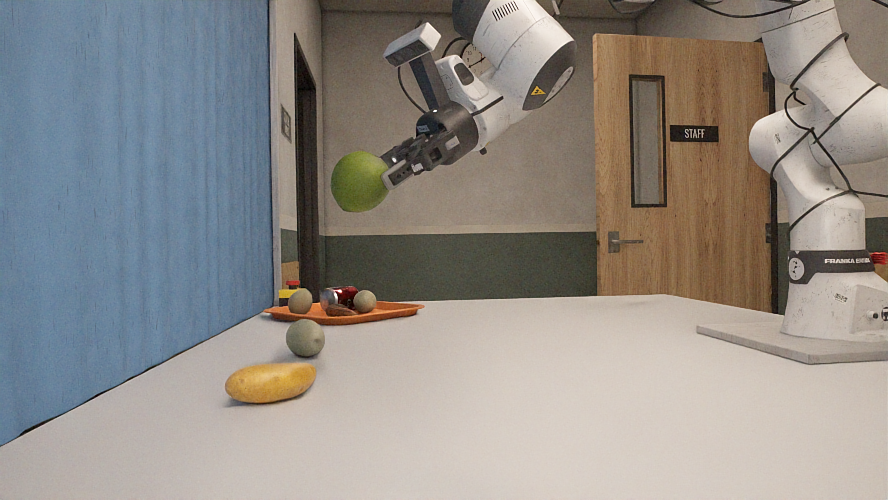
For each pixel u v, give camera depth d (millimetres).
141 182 841
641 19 4245
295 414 608
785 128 953
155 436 538
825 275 905
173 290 963
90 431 553
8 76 533
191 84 1055
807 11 853
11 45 539
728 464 446
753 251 2853
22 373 555
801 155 938
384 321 1349
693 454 470
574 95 4297
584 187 4316
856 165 2319
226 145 1279
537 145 4272
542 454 480
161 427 566
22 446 508
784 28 877
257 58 1600
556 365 830
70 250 639
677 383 707
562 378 749
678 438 509
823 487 396
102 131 724
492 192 4240
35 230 583
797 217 942
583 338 1057
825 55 864
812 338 907
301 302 1440
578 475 434
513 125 4249
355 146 4126
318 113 3821
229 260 1287
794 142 940
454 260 4216
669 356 874
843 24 2356
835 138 883
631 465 451
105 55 730
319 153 3846
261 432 549
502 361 866
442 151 689
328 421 582
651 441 504
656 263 2777
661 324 1211
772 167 982
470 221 4225
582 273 4324
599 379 739
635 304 1605
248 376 632
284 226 2403
